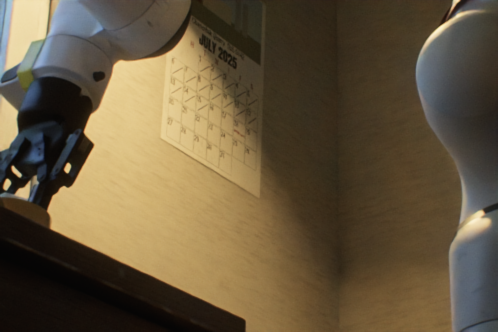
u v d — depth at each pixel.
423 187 2.618
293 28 2.769
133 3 1.373
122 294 1.022
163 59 2.351
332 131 2.797
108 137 2.167
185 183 2.313
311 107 2.749
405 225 2.612
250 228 2.447
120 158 2.180
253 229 2.454
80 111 1.391
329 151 2.765
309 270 2.581
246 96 2.547
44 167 1.335
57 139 1.357
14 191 1.376
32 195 1.317
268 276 2.456
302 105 2.720
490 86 0.975
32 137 1.384
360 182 2.724
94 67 1.412
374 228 2.657
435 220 2.571
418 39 2.770
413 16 2.803
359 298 2.616
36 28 2.094
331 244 2.676
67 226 2.030
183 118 2.355
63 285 0.991
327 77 2.838
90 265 0.991
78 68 1.398
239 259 2.392
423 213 2.595
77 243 0.986
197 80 2.422
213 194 2.375
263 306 2.418
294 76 2.722
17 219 0.939
